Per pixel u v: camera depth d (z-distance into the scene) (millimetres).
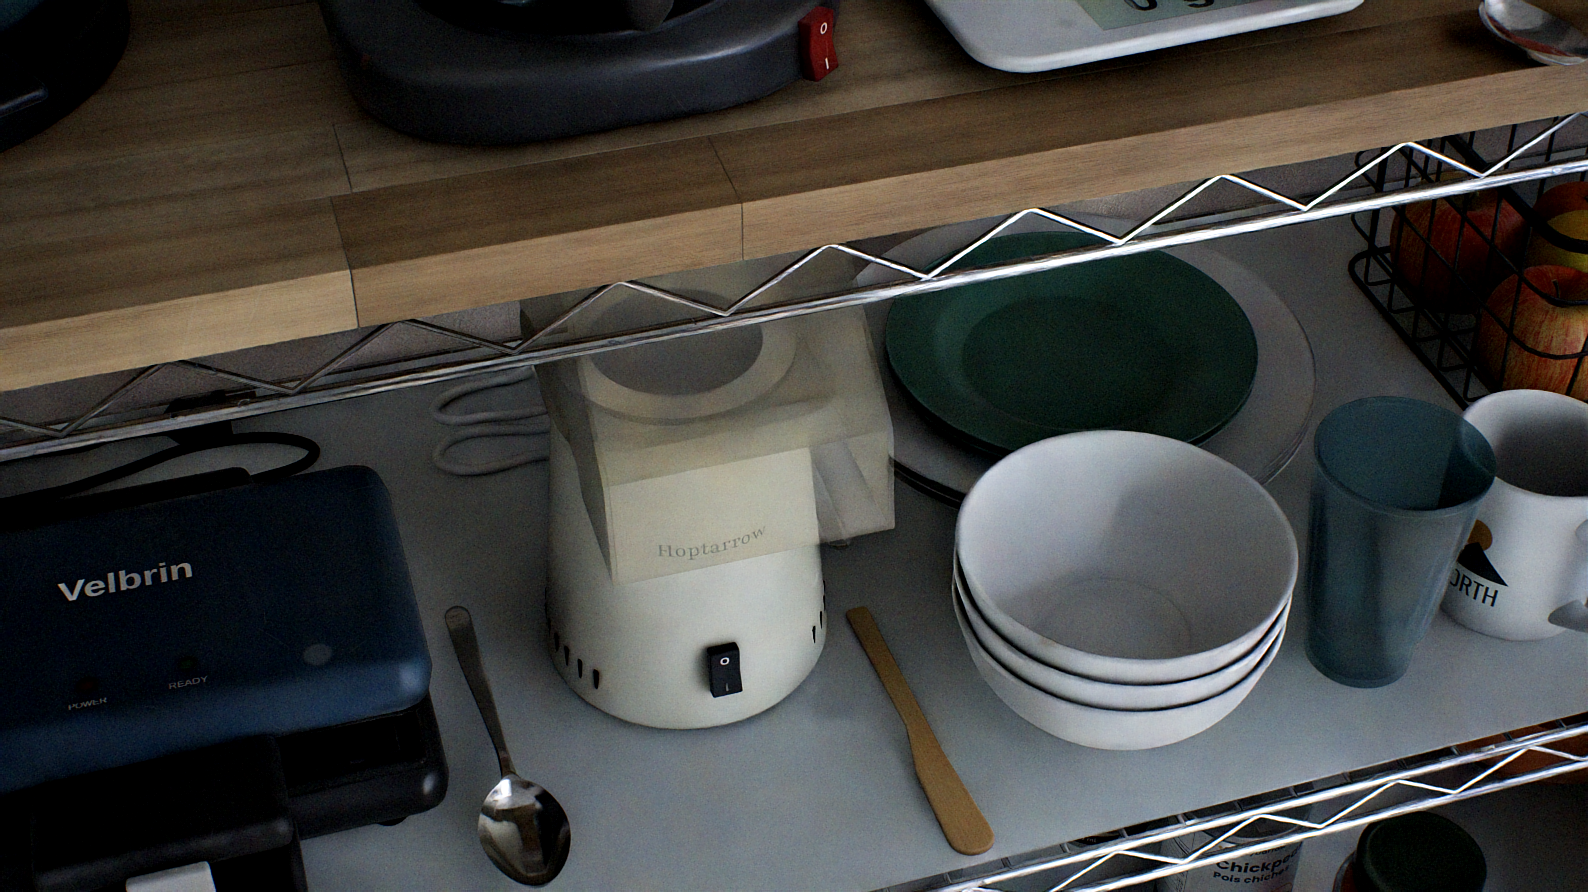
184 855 854
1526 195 1356
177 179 681
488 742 1007
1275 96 722
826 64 711
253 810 865
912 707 1020
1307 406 1139
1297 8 732
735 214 675
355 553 949
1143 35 717
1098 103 718
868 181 682
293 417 1185
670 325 706
